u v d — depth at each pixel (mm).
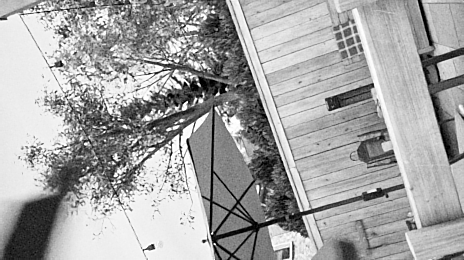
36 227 97
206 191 3832
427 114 944
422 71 925
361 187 5765
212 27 6678
